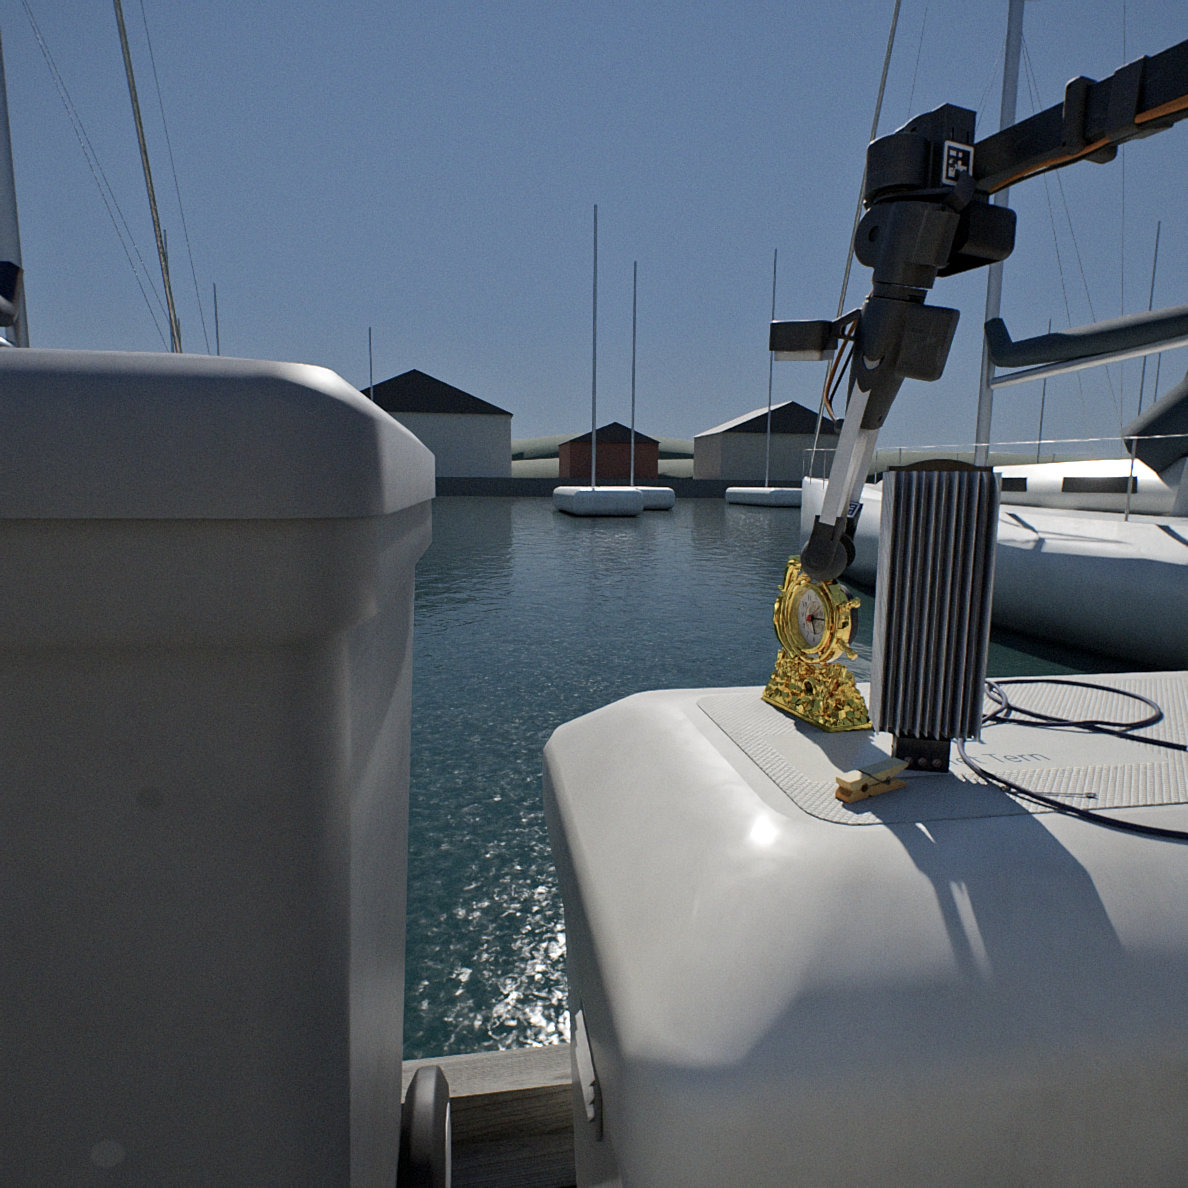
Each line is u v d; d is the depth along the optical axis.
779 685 0.712
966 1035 0.366
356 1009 0.398
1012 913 0.411
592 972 0.469
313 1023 0.348
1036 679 0.818
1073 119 0.514
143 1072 0.331
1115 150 0.530
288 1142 0.352
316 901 0.337
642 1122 0.359
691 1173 0.344
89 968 0.317
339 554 0.291
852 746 0.609
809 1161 0.345
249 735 0.307
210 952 0.324
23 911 0.307
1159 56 0.470
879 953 0.389
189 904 0.318
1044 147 0.542
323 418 0.277
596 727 0.741
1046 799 0.500
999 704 0.734
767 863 0.435
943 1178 0.359
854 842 0.452
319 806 0.329
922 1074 0.357
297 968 0.337
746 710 0.706
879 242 0.576
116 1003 0.322
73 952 0.314
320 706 0.321
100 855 0.307
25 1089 0.323
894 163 0.562
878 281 0.578
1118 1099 0.369
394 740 0.556
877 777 0.513
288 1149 0.353
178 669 0.297
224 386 0.270
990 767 0.566
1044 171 0.550
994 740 0.627
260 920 0.325
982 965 0.390
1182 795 0.520
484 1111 0.950
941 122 0.564
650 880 0.471
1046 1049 0.369
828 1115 0.346
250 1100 0.342
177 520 0.271
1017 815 0.488
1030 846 0.454
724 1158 0.340
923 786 0.531
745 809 0.499
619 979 0.420
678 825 0.501
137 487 0.262
